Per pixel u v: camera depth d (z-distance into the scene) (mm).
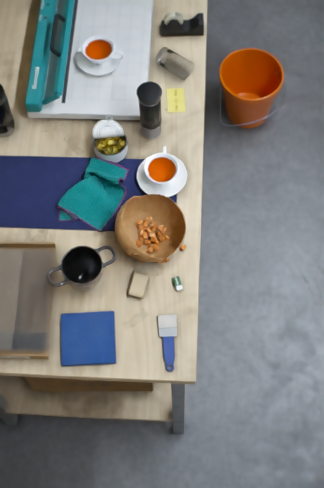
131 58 2685
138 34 2725
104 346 2316
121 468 3025
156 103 2419
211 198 3474
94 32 2733
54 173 2551
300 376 3155
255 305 3277
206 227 3420
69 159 2570
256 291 3301
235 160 3547
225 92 3392
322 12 3872
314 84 3701
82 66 2657
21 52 2749
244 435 3067
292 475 3000
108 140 2545
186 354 2312
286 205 3454
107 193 2504
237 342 3217
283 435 3063
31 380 2791
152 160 2502
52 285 2279
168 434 3074
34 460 3042
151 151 2580
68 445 3064
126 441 3066
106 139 2544
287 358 3185
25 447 3062
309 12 3872
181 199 2509
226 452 3042
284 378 3153
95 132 2531
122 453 3048
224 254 3369
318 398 3118
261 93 3650
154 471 3018
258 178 3509
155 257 2404
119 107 2607
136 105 2609
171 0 2827
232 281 3321
